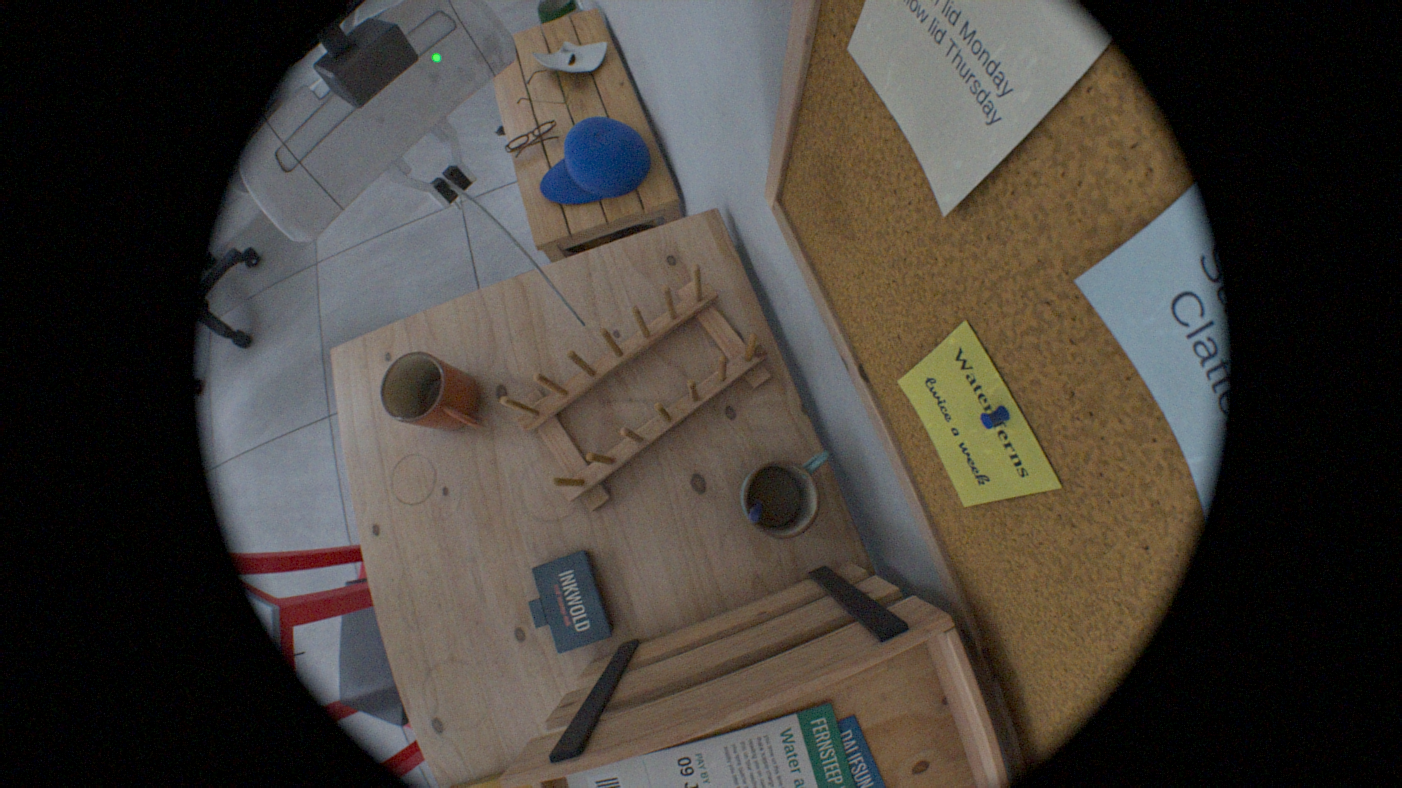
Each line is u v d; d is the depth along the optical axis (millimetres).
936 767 298
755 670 316
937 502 316
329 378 1358
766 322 601
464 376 544
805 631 361
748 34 361
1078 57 111
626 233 1262
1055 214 147
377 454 560
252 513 1239
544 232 971
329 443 1302
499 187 1535
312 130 230
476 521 537
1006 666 282
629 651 457
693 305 581
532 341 598
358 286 1444
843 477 573
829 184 307
